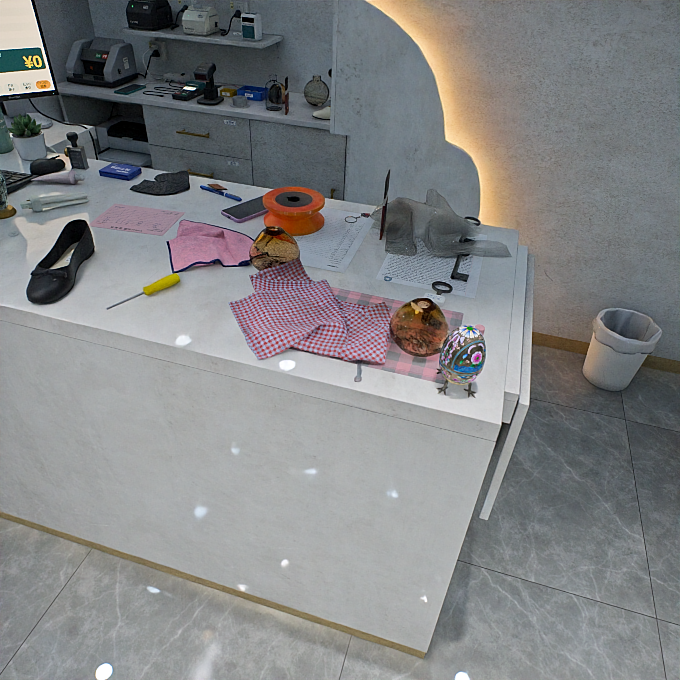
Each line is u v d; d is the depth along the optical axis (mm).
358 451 967
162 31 2577
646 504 1810
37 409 1201
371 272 1170
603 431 2064
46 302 1015
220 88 2717
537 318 2395
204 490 1196
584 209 2064
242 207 1375
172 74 2819
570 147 1952
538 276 2278
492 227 1368
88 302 1039
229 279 1124
